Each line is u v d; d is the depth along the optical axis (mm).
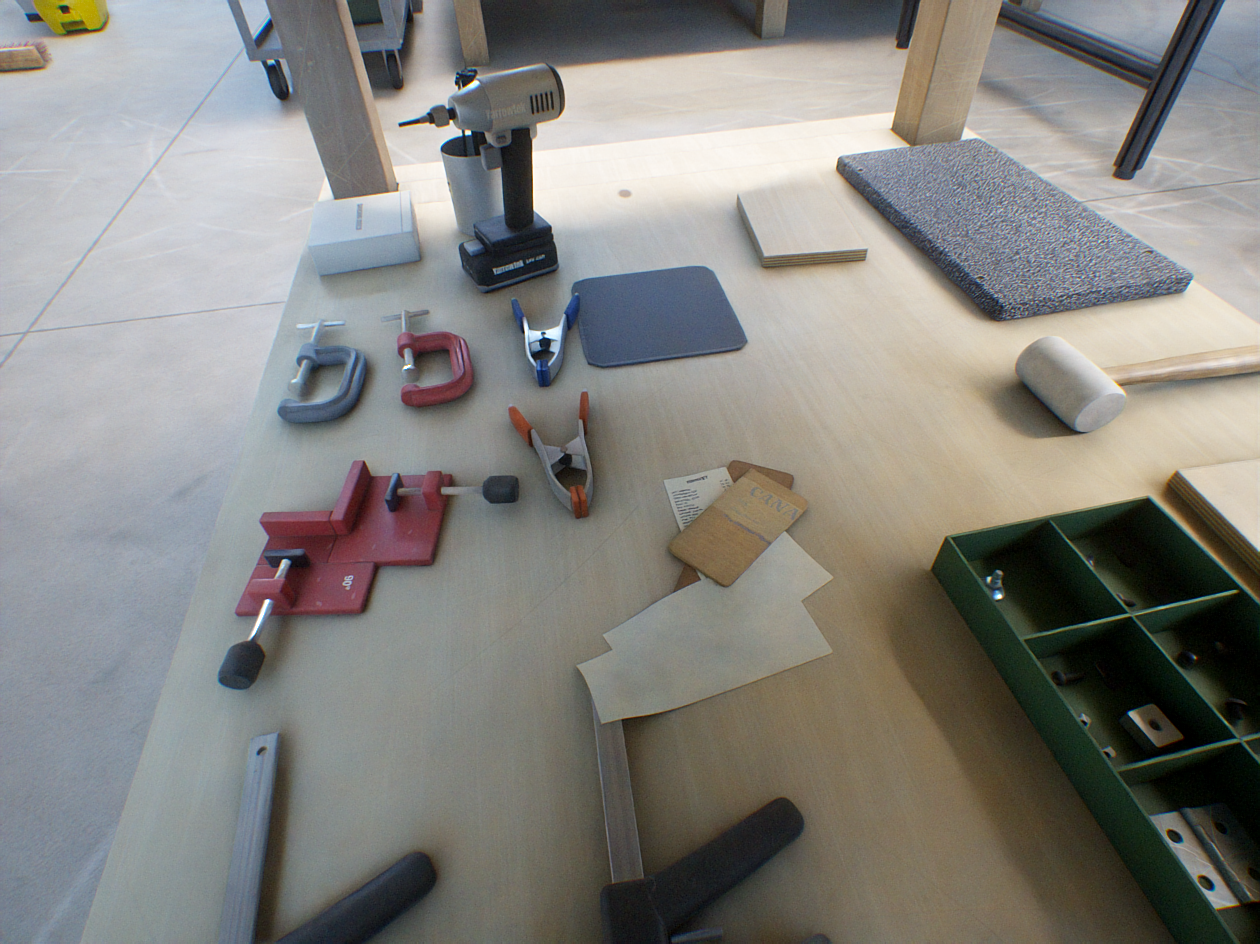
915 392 741
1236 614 512
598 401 752
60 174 1890
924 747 476
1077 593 541
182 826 459
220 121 2147
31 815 703
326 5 924
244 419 1129
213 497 1007
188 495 1012
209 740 500
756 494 636
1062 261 871
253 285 1433
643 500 647
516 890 425
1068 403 668
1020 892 415
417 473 684
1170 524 552
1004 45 2378
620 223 1045
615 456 690
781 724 491
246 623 569
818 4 2877
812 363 784
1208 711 448
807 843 437
